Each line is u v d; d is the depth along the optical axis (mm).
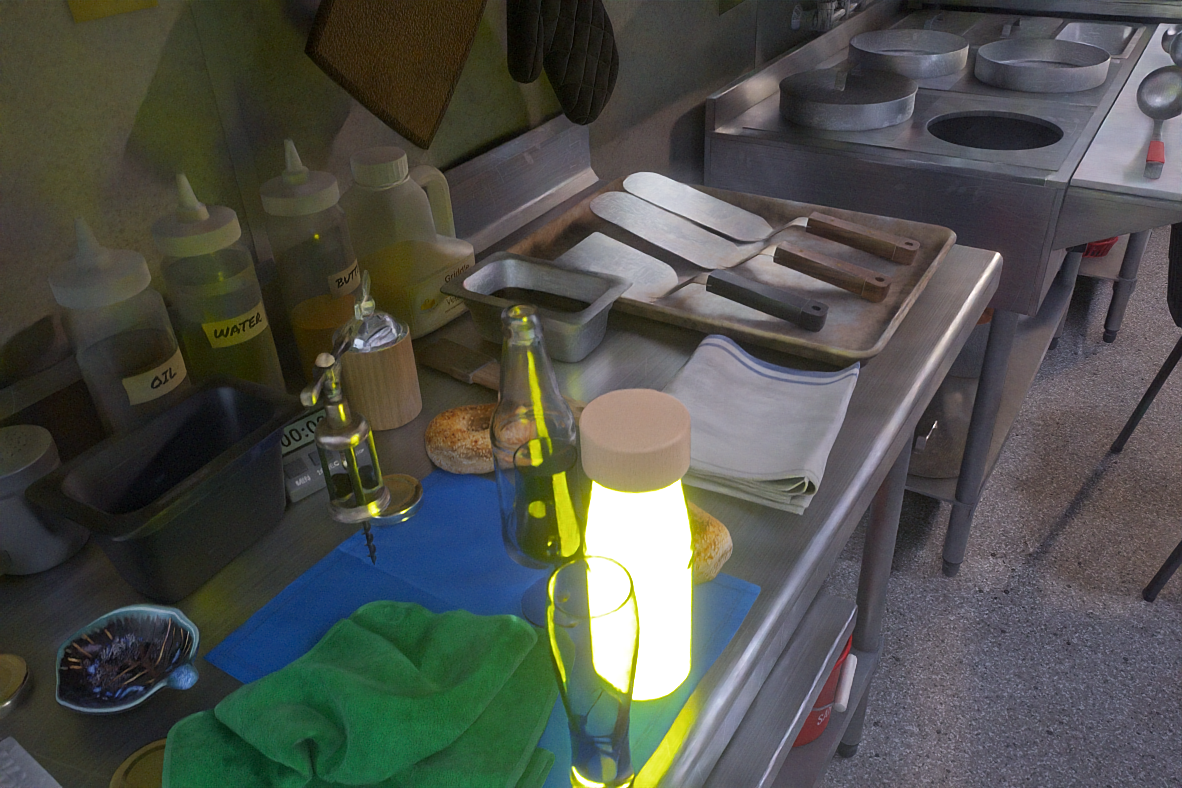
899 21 2301
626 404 511
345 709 544
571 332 896
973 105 1716
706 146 1695
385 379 822
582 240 1175
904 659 1736
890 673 1711
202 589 688
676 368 914
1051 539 1983
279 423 685
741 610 643
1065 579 1885
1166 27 2122
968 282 1034
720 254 1106
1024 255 1477
